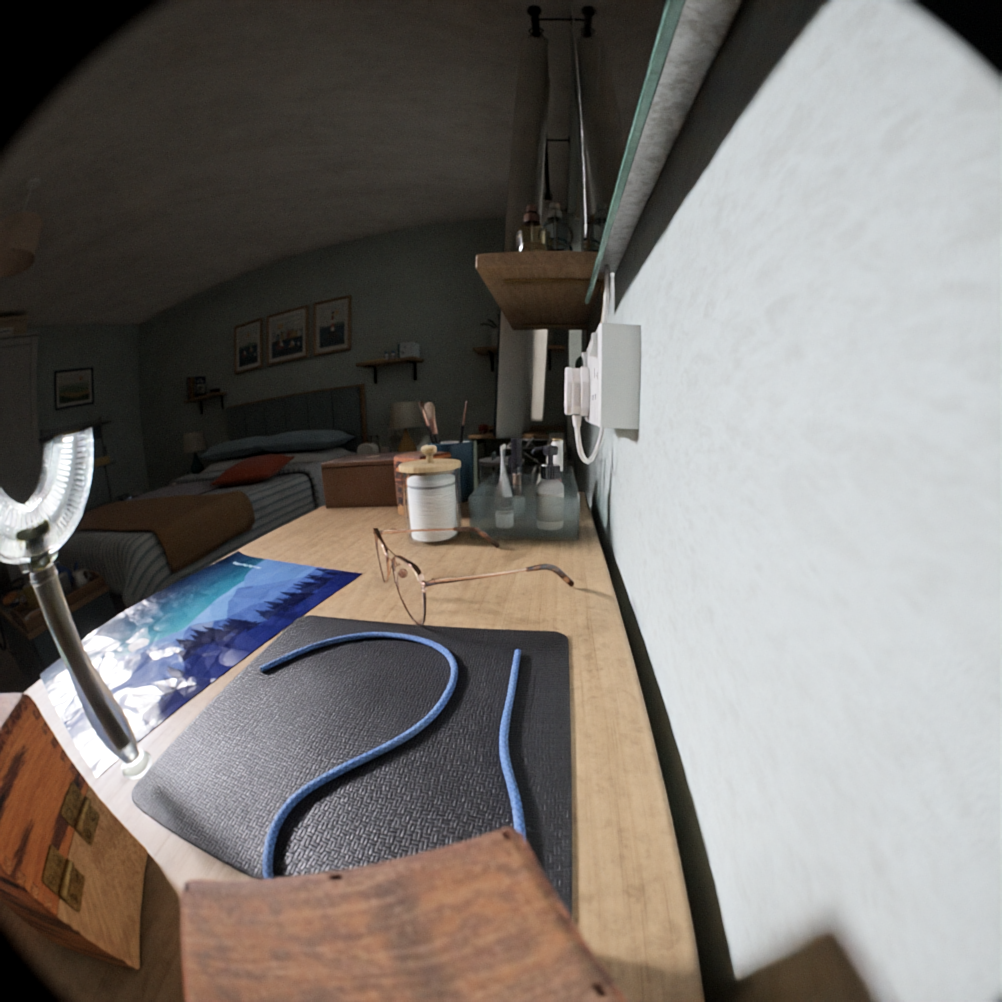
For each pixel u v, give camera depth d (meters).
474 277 2.347
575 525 0.519
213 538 1.275
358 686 0.209
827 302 0.067
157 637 0.226
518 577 0.363
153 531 1.009
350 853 0.110
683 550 0.196
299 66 0.494
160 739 0.138
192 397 2.543
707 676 0.152
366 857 0.110
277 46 0.344
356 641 0.254
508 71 0.766
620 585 0.392
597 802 0.142
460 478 0.625
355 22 0.365
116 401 2.383
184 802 0.107
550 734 0.180
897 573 0.054
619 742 0.175
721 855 0.107
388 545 0.446
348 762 0.151
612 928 0.088
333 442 2.420
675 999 0.058
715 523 0.153
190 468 2.692
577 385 0.375
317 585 0.338
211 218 1.314
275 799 0.126
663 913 0.091
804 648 0.086
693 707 0.165
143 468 2.917
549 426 2.650
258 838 0.105
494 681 0.220
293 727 0.171
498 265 0.414
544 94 0.676
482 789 0.148
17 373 0.906
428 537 0.445
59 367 1.537
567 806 0.140
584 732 0.183
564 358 2.514
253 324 2.461
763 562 0.112
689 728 0.166
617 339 0.282
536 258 0.408
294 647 0.240
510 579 0.359
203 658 0.214
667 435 0.224
